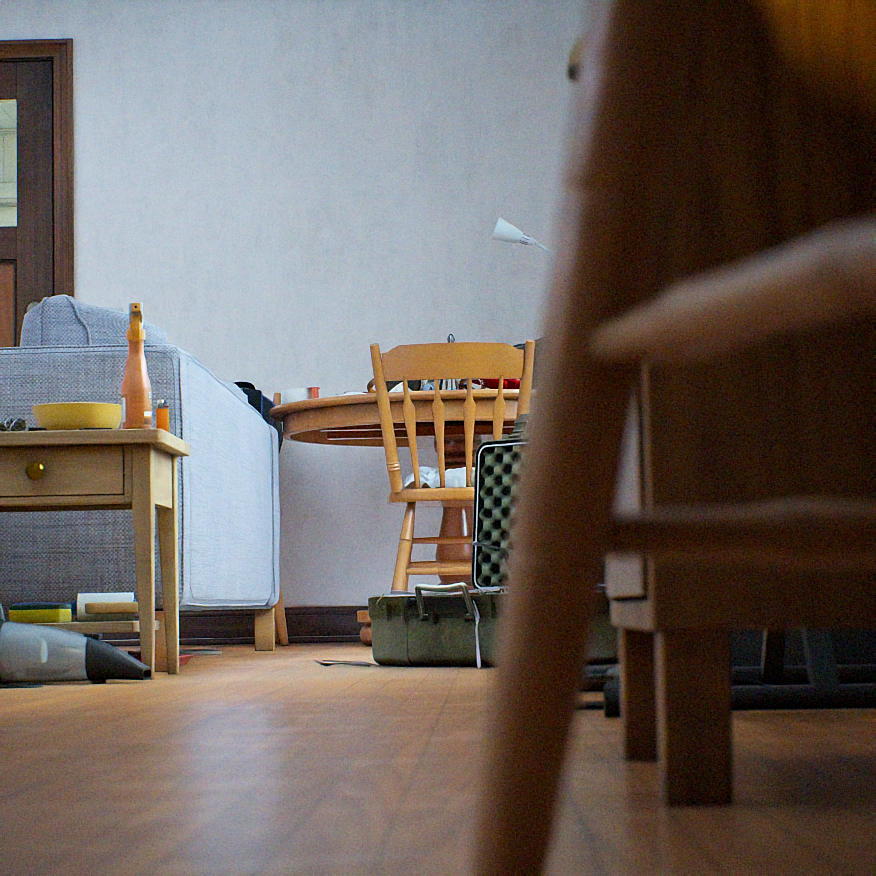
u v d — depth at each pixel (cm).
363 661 449.3
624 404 62.0
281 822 114.7
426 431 625.3
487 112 716.6
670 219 121.2
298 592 705.2
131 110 720.0
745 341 53.1
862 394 120.1
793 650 326.1
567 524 61.5
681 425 120.2
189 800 129.1
